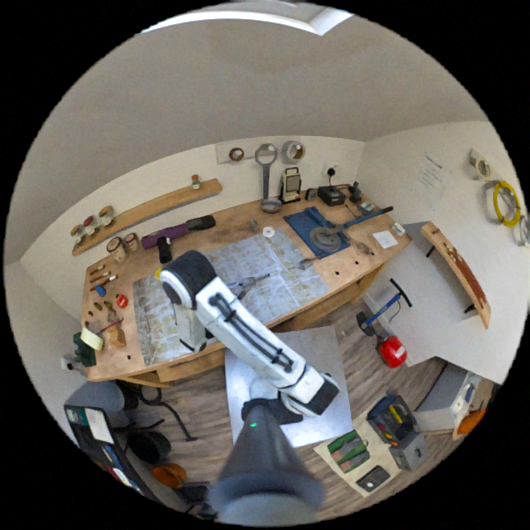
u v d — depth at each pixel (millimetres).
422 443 418
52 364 299
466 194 450
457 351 625
